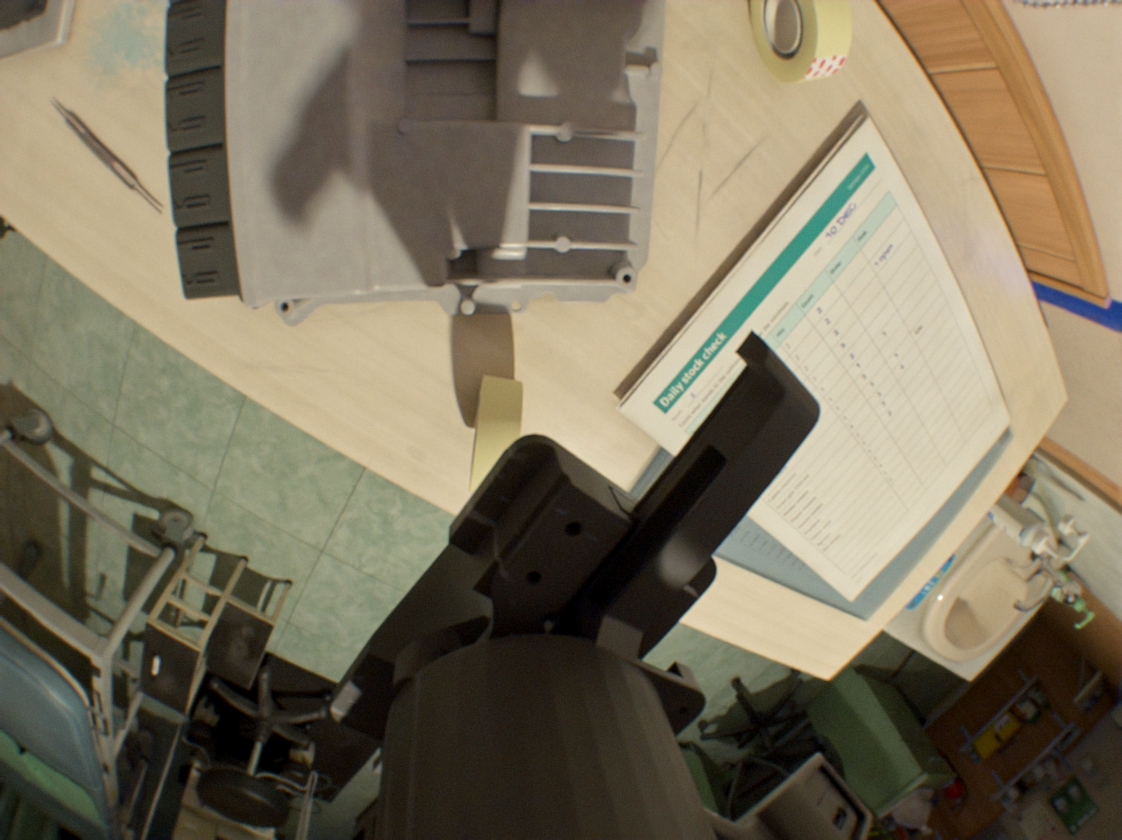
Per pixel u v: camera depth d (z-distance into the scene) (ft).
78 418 3.573
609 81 0.603
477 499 0.312
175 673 3.479
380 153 0.557
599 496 0.288
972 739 7.810
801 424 0.265
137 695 4.000
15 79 0.411
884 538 1.165
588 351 0.841
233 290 0.572
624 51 0.590
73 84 0.469
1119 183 0.659
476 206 0.608
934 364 0.956
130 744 4.759
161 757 6.045
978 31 0.683
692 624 1.190
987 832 6.540
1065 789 5.759
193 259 0.542
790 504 1.039
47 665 2.010
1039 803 6.096
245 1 0.419
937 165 0.788
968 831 7.059
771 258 0.799
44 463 3.647
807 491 1.034
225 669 4.378
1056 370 1.091
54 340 3.216
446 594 0.443
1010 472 1.224
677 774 0.209
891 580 1.274
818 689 7.559
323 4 0.449
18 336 3.072
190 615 4.778
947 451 1.082
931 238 0.826
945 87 0.923
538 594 0.289
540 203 0.625
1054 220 0.939
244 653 4.307
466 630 0.320
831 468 1.020
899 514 1.138
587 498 0.275
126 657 4.940
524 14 0.548
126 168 0.563
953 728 8.841
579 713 0.215
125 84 0.505
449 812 0.168
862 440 1.005
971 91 0.858
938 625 2.782
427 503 4.634
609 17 0.565
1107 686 5.614
